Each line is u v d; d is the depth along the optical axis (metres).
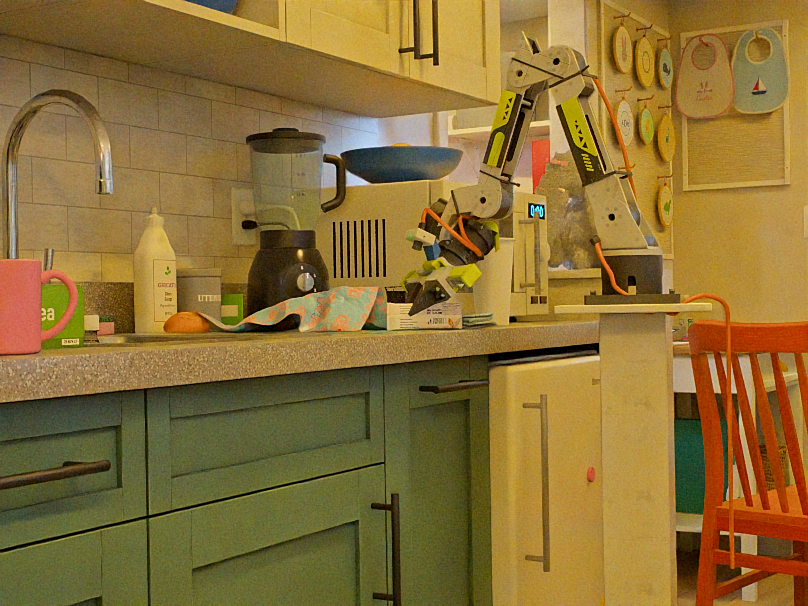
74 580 1.262
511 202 2.025
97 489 1.303
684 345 3.979
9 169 1.810
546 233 2.628
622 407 1.861
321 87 2.441
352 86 2.436
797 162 4.477
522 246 2.524
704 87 4.603
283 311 1.968
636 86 4.366
